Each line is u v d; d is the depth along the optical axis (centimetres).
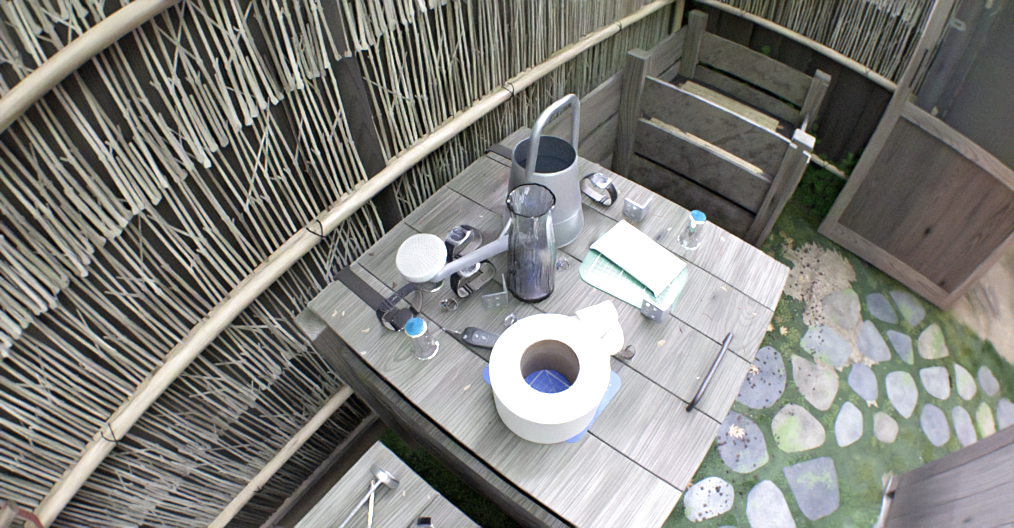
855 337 154.7
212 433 83.9
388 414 111.2
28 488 42.2
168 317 63.4
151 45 40.6
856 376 143.9
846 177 167.1
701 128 135.3
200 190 59.4
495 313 73.4
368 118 80.8
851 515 112.2
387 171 90.3
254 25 52.1
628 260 76.3
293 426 110.2
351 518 60.8
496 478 66.5
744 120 121.9
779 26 144.9
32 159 32.1
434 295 75.8
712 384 64.0
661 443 59.3
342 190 86.8
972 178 111.6
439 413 63.6
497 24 95.5
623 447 59.4
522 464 58.7
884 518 108.5
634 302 73.2
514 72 111.1
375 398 101.6
